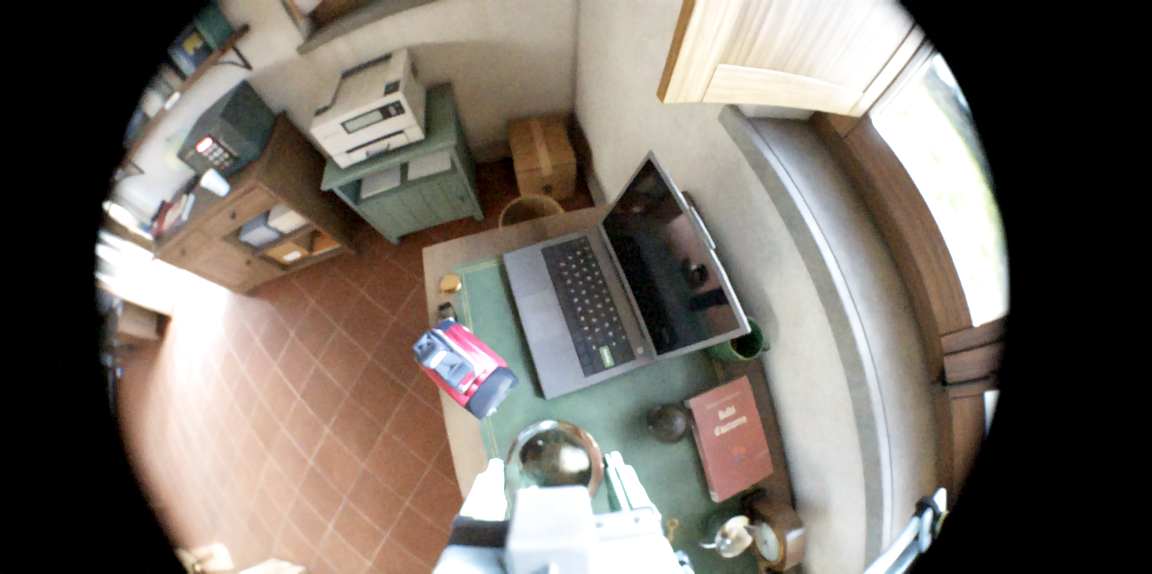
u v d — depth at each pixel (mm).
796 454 435
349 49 773
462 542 95
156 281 1250
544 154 1288
